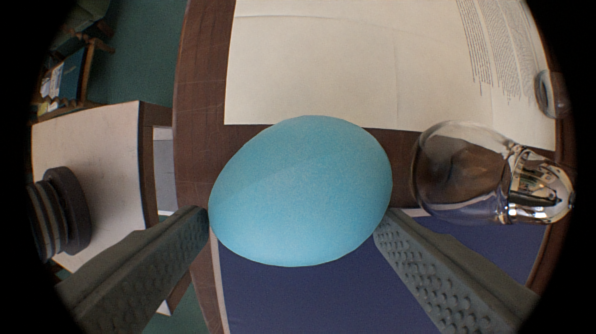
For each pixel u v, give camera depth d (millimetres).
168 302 300
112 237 273
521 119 131
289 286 124
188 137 116
